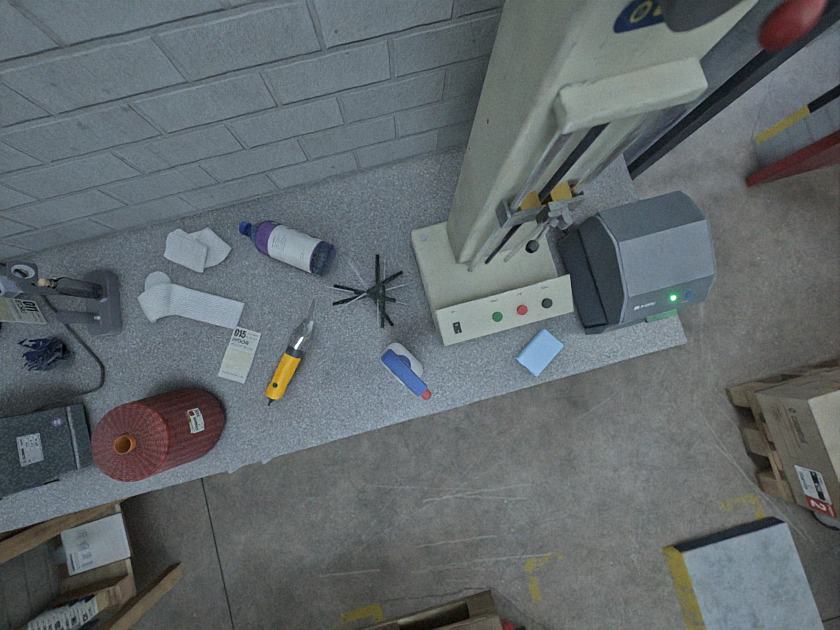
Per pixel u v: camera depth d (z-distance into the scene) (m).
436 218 0.748
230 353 0.713
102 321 0.698
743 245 1.677
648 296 0.569
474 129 0.367
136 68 0.412
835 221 1.691
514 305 0.639
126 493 0.693
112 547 1.340
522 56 0.235
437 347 0.723
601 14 0.176
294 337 0.669
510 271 0.678
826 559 1.549
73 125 0.464
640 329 0.730
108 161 0.542
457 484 1.567
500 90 0.281
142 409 0.554
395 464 1.573
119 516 1.351
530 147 0.292
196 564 1.528
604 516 1.559
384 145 0.692
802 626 1.465
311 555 1.535
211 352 0.719
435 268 0.677
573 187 0.381
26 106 0.422
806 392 1.331
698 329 1.638
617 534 1.552
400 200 0.751
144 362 0.716
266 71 0.462
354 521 1.549
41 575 1.355
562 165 0.324
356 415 0.710
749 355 1.629
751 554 1.490
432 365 0.720
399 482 1.566
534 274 0.677
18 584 1.280
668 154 1.716
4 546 0.956
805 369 1.567
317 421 0.708
